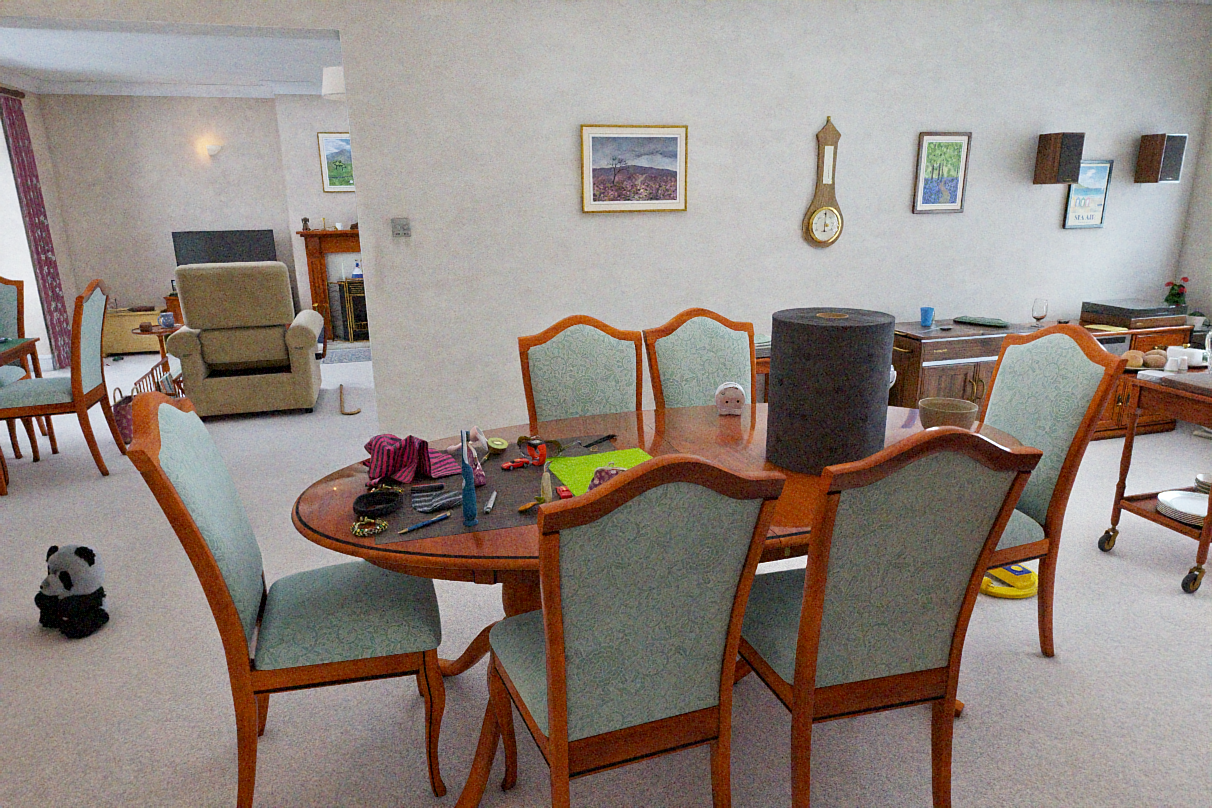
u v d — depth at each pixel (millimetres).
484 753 1939
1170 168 4559
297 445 4706
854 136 4170
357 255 7796
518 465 2089
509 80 3607
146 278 7654
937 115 4277
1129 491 3836
